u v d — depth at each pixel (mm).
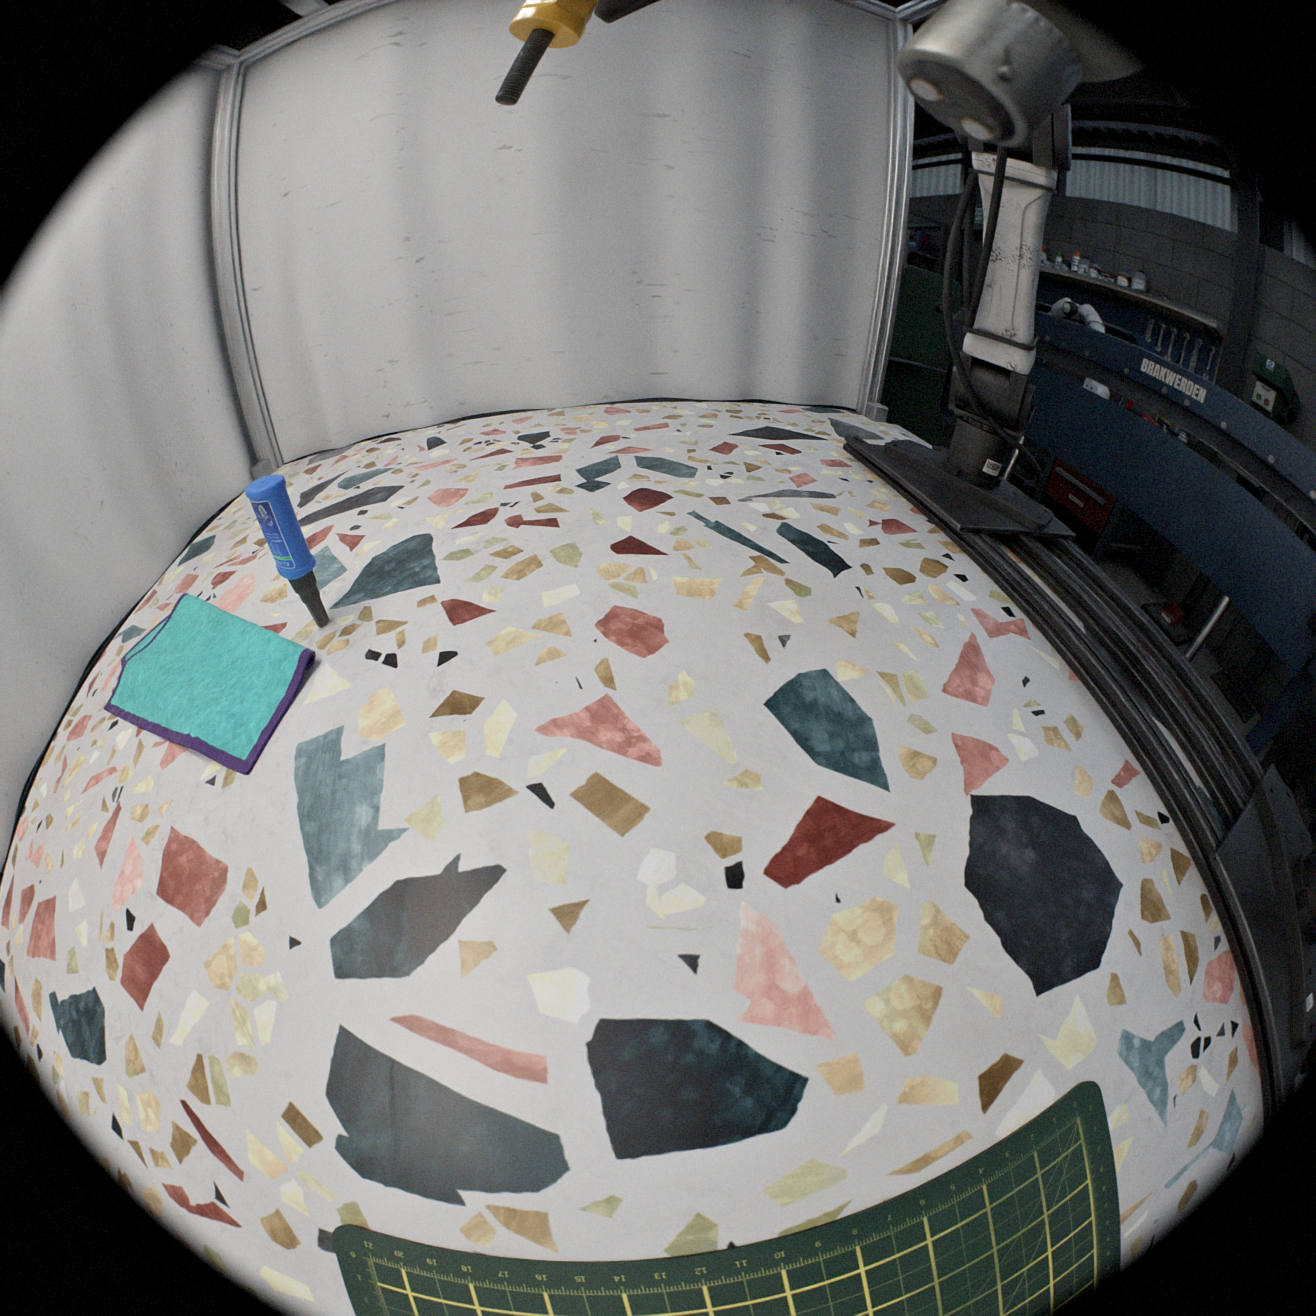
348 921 138
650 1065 114
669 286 550
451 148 323
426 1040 111
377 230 374
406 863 160
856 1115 95
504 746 206
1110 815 169
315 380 498
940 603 297
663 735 214
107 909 94
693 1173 84
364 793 181
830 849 173
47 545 151
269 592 297
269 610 279
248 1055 82
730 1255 57
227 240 257
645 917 153
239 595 295
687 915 154
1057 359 702
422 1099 94
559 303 523
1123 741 204
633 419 579
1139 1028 84
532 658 248
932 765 201
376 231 375
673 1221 70
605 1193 77
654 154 392
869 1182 74
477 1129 90
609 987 134
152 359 246
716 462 462
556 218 432
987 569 327
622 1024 124
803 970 138
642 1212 72
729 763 204
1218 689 1200
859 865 167
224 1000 95
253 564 332
